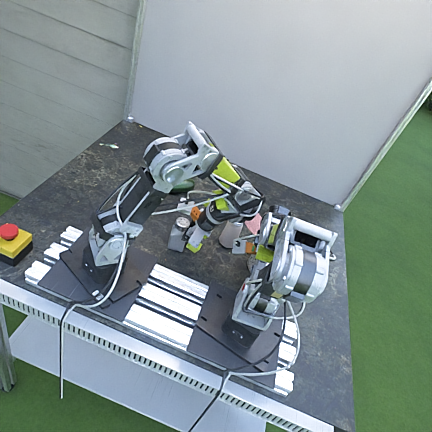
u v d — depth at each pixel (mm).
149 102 1378
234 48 1174
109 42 1342
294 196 1386
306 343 885
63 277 768
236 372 726
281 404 753
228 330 762
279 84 1202
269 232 703
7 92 1593
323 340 907
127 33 1303
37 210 947
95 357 1246
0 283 768
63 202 997
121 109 1502
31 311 765
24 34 1404
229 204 790
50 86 1519
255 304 693
